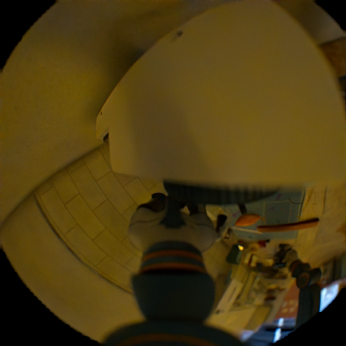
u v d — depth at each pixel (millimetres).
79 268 155
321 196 201
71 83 88
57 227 170
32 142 81
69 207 230
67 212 219
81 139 233
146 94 78
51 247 119
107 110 146
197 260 68
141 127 84
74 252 174
